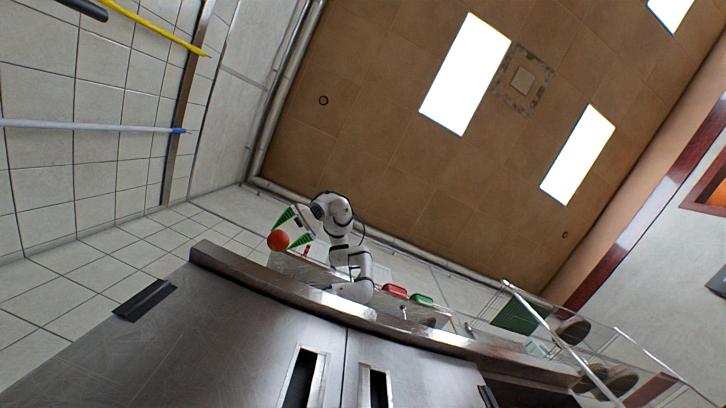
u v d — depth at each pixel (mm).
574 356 764
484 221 2527
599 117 2128
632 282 1939
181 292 267
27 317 433
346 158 2271
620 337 1842
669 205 1865
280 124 2140
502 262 2725
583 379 978
